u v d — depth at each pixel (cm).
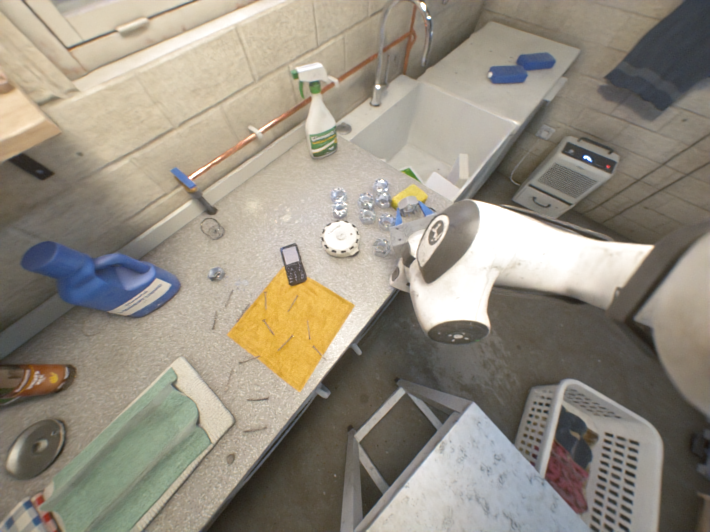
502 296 152.6
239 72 58.9
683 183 133.6
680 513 107.9
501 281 26.0
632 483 112.5
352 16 74.2
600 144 139.0
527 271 24.6
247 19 53.7
